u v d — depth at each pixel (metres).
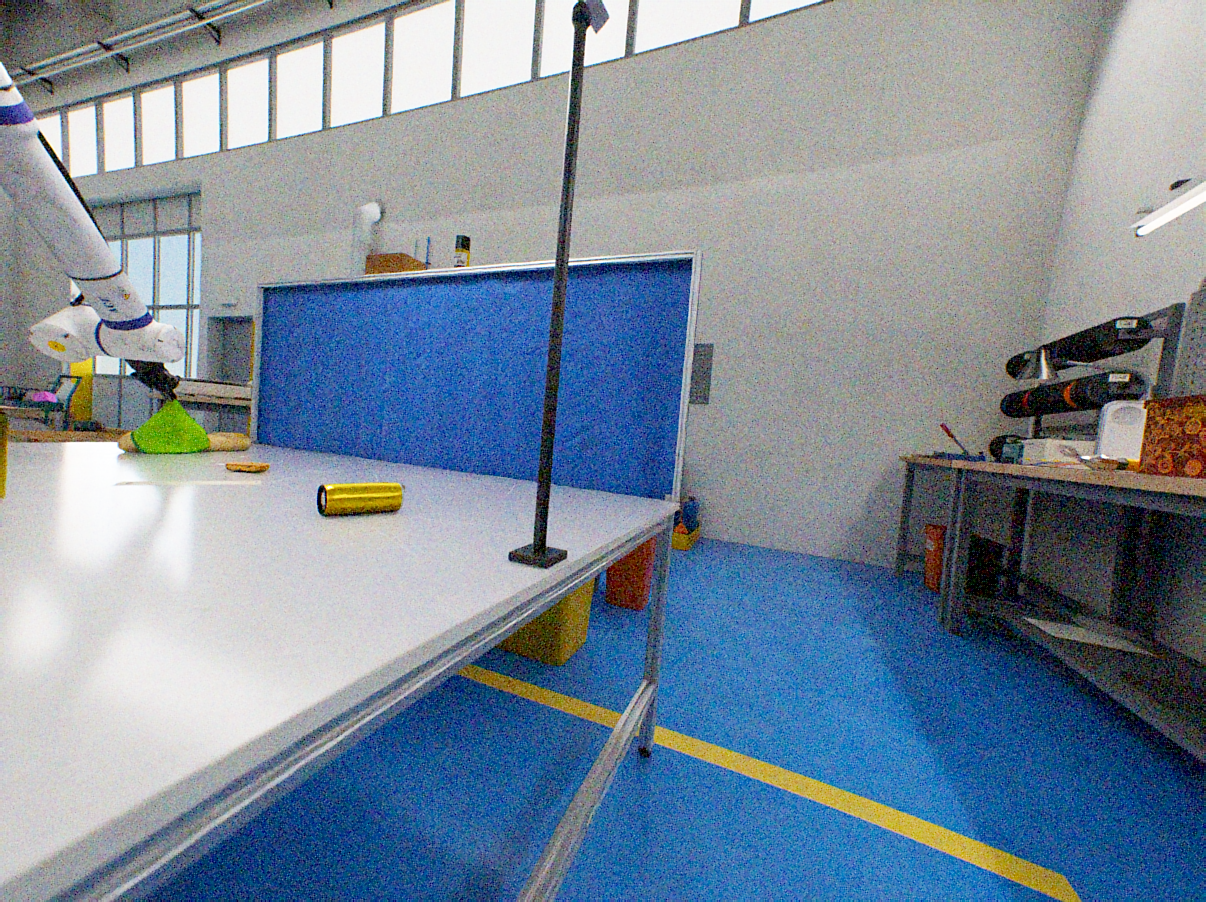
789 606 2.592
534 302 1.478
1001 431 3.408
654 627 1.276
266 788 0.270
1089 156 3.097
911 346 3.609
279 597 0.427
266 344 1.999
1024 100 3.367
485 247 5.122
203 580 0.455
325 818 1.020
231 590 0.435
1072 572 2.764
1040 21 3.345
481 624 0.438
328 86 6.087
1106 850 1.166
